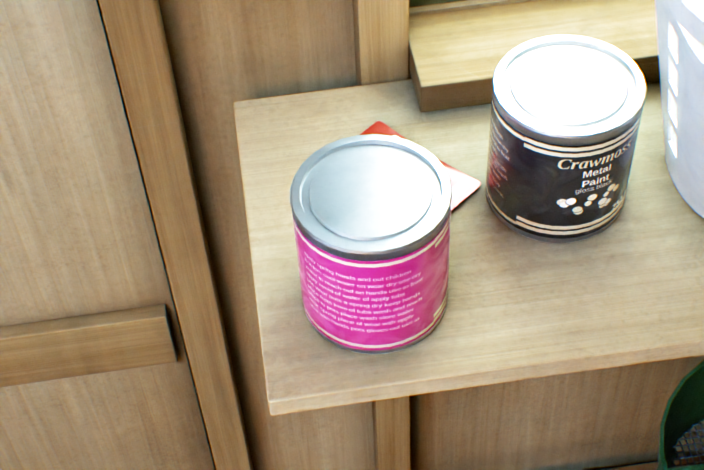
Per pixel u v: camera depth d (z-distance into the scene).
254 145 1.013
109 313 1.316
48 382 1.402
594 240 0.927
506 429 1.628
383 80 1.062
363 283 0.798
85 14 1.014
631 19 1.045
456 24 1.051
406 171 0.820
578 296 0.892
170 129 1.070
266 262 0.926
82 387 1.419
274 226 0.951
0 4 0.994
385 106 1.038
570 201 0.887
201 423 1.515
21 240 1.213
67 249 1.233
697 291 0.890
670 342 0.861
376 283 0.798
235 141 1.147
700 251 0.915
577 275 0.905
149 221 1.219
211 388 1.386
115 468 1.566
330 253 0.786
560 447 1.686
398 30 1.021
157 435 1.521
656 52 1.015
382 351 0.859
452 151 0.998
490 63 1.015
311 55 1.079
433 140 1.008
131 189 1.180
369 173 0.821
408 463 1.582
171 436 1.528
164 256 1.199
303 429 1.555
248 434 1.545
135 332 1.323
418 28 1.050
